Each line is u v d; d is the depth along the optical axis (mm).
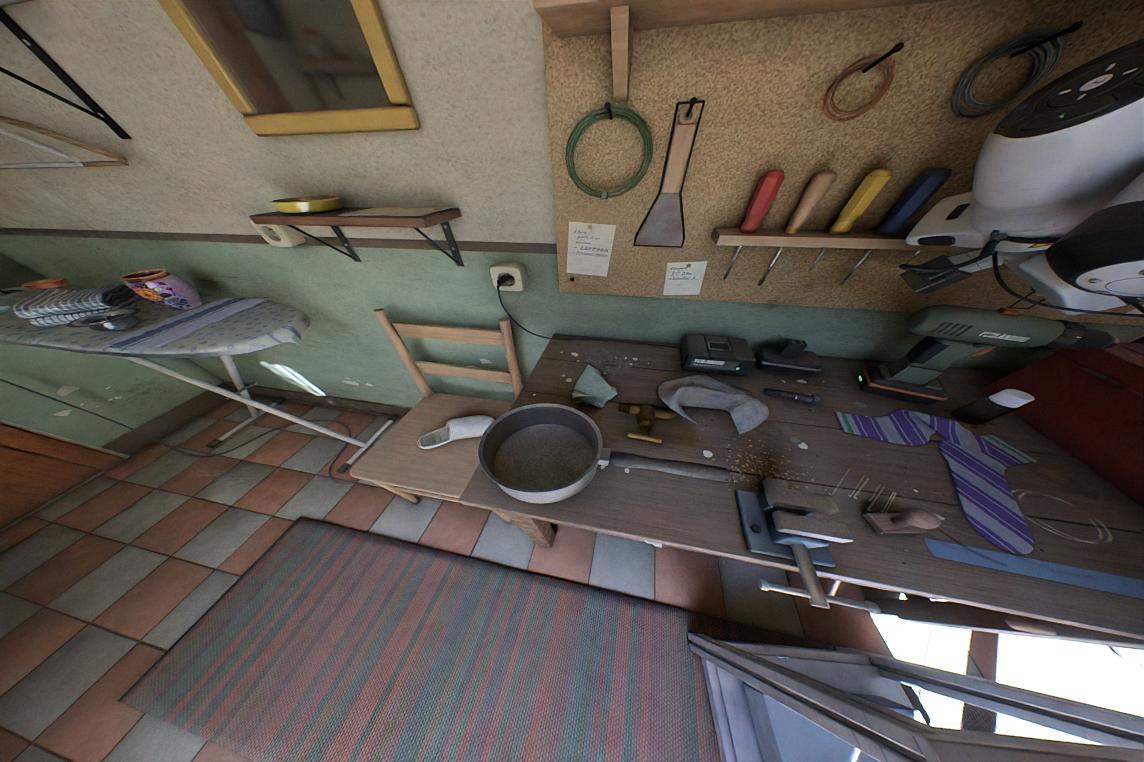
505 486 339
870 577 318
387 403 1396
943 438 467
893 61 311
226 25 394
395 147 483
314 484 1175
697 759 621
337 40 385
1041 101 196
